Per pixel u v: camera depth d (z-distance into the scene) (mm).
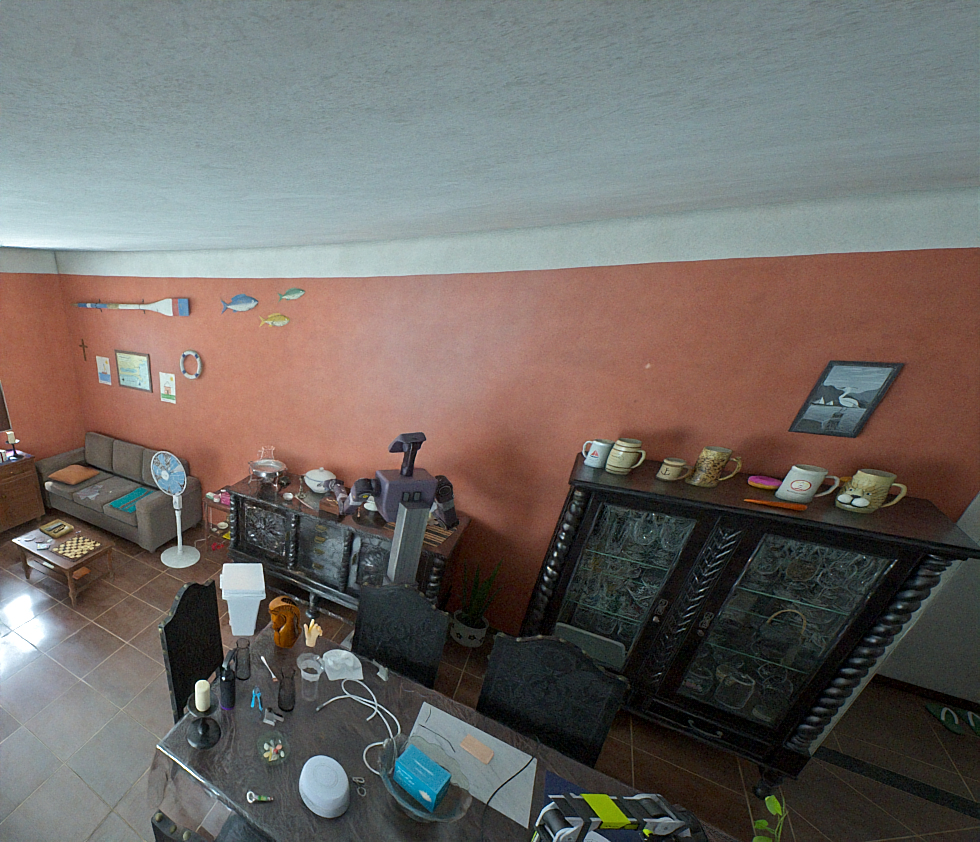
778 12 366
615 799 1396
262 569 3629
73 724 3009
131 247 3815
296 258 3584
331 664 2361
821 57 463
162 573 4441
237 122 538
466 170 883
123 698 3169
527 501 3241
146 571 4474
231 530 4080
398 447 2669
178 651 2310
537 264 2797
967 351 2159
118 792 2634
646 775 2779
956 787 2789
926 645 3229
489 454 3269
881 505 2197
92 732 2955
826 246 2257
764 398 2506
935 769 2878
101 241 3002
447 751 2007
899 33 417
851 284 2257
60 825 2504
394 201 1254
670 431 2730
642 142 767
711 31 389
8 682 3322
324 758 1886
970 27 408
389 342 3391
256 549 4043
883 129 807
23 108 506
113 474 5690
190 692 2458
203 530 5176
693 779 2773
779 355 2433
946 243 2099
